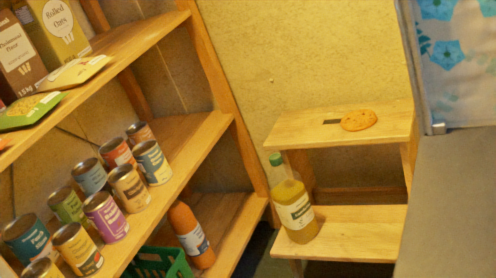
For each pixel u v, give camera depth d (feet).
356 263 4.724
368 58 4.078
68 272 3.392
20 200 3.978
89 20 4.813
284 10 4.117
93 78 3.302
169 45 4.838
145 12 4.704
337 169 4.957
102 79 3.255
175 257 4.295
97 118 4.875
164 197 3.853
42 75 3.643
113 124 5.076
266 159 5.265
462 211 1.744
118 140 4.434
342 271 4.699
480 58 1.974
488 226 1.632
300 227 3.965
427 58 2.079
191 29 4.398
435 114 2.227
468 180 1.876
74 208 3.742
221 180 5.762
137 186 3.721
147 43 3.713
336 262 4.834
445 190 1.878
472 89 2.073
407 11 1.928
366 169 4.808
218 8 4.359
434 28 1.984
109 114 5.034
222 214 5.376
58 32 3.797
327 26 4.050
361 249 3.787
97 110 4.883
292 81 4.527
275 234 5.553
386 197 4.453
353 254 3.772
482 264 1.504
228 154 5.449
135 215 3.766
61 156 4.422
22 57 3.491
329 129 4.005
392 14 3.760
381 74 4.119
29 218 3.543
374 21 3.857
